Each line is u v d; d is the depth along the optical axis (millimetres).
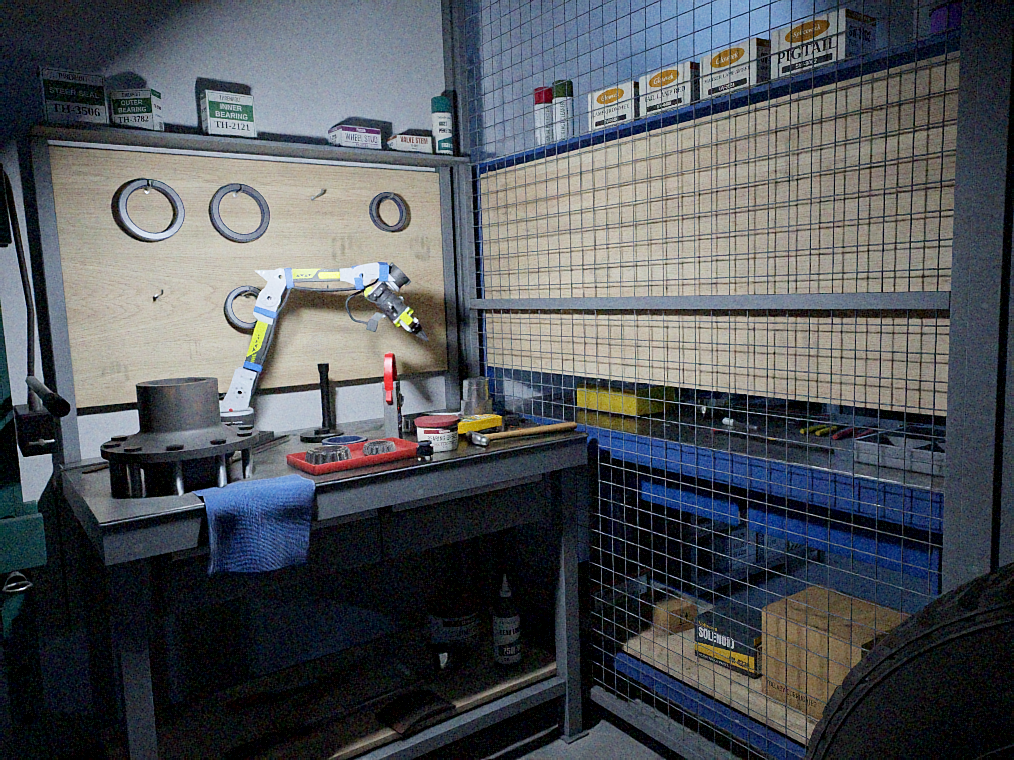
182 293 2135
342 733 1974
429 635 2511
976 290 1315
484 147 2722
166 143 2043
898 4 4161
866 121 1529
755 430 2091
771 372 1763
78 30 1990
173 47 2120
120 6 2041
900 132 1478
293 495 1655
